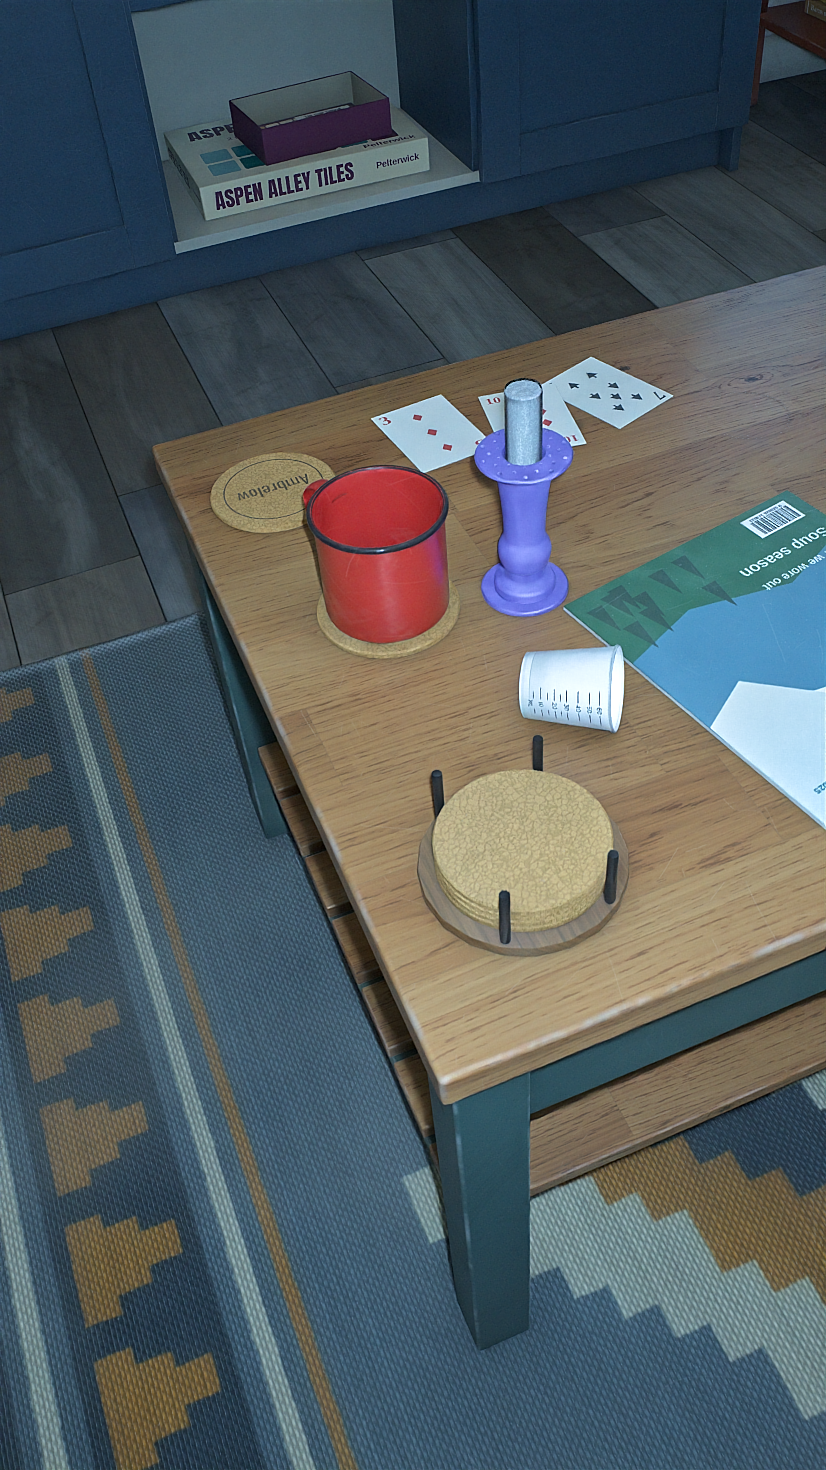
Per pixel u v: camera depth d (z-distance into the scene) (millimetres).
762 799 698
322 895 1055
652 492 897
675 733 736
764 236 2121
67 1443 902
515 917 629
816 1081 1059
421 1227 996
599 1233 983
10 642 1526
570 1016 613
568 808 667
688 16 2058
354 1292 964
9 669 1484
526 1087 648
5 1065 1121
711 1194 999
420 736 748
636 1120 899
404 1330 942
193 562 1043
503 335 1947
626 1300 947
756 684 754
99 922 1223
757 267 2047
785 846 674
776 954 637
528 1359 922
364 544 834
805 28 2315
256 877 1248
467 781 721
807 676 755
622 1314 940
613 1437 882
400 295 2057
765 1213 985
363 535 829
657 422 957
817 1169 1006
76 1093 1098
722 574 825
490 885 636
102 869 1268
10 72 1738
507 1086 639
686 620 796
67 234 1921
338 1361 930
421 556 755
